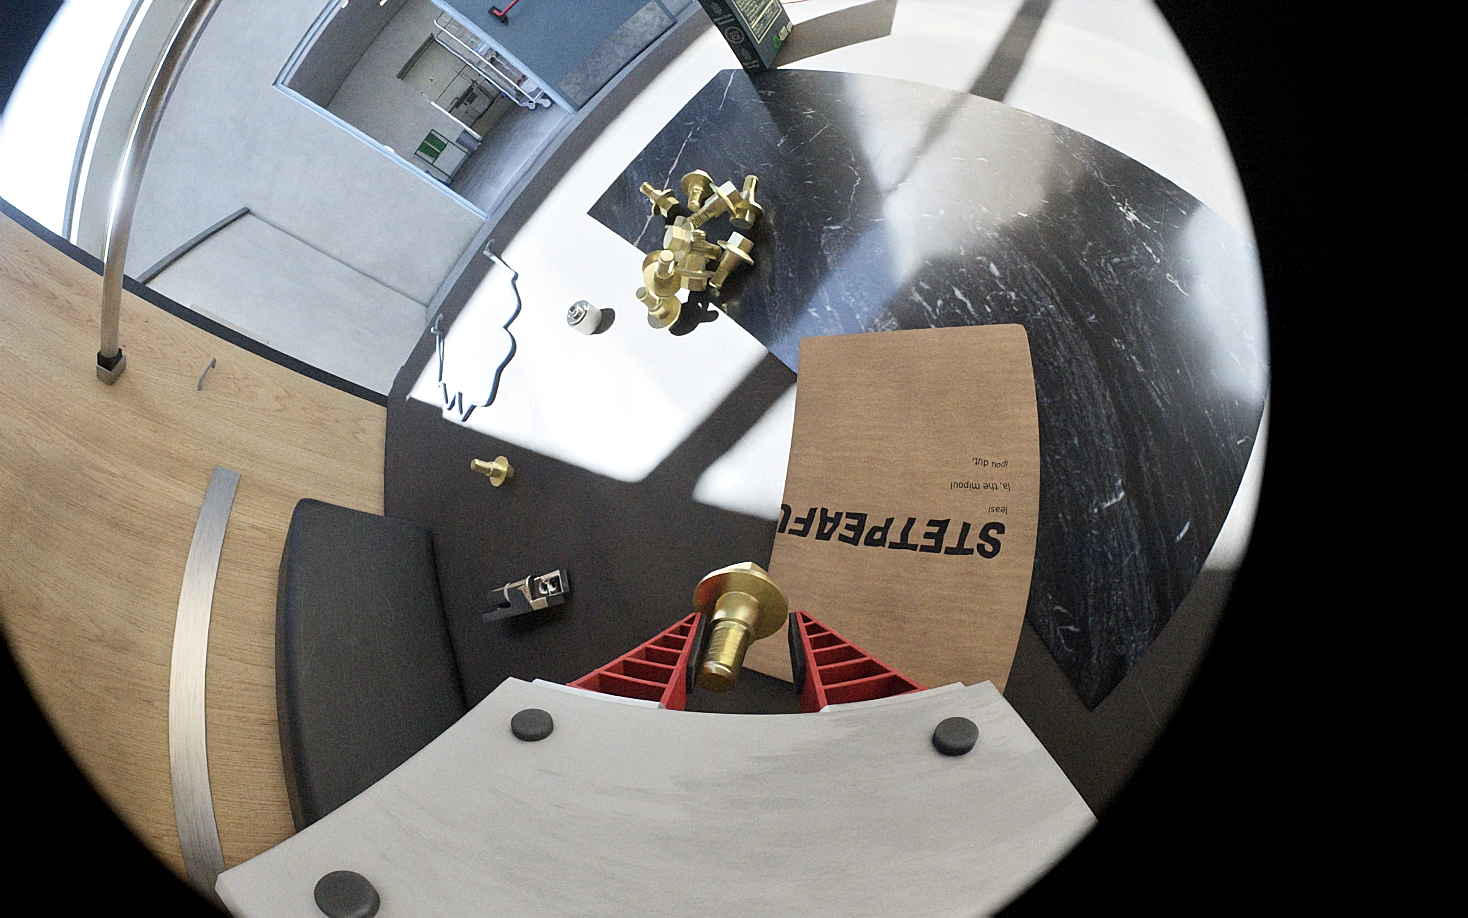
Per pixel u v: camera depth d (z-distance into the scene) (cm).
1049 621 7.3
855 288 21.5
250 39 113.4
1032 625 8.0
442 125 543.1
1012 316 13.5
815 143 27.4
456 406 54.0
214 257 136.3
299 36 132.8
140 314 39.0
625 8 197.9
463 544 41.2
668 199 35.4
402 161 229.9
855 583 15.2
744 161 32.9
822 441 19.6
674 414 28.2
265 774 15.8
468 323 65.7
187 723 12.8
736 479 22.9
